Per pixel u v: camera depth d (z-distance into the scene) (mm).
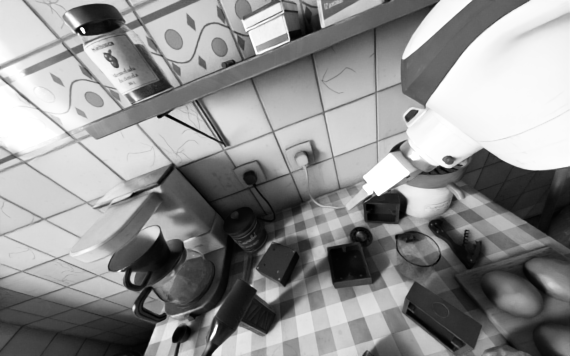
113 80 243
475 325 244
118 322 965
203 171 518
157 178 395
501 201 886
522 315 279
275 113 455
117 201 374
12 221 511
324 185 628
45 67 336
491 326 294
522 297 278
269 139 493
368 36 391
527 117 127
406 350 303
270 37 271
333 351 330
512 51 112
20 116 373
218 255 536
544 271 295
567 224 816
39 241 567
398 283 378
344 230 513
